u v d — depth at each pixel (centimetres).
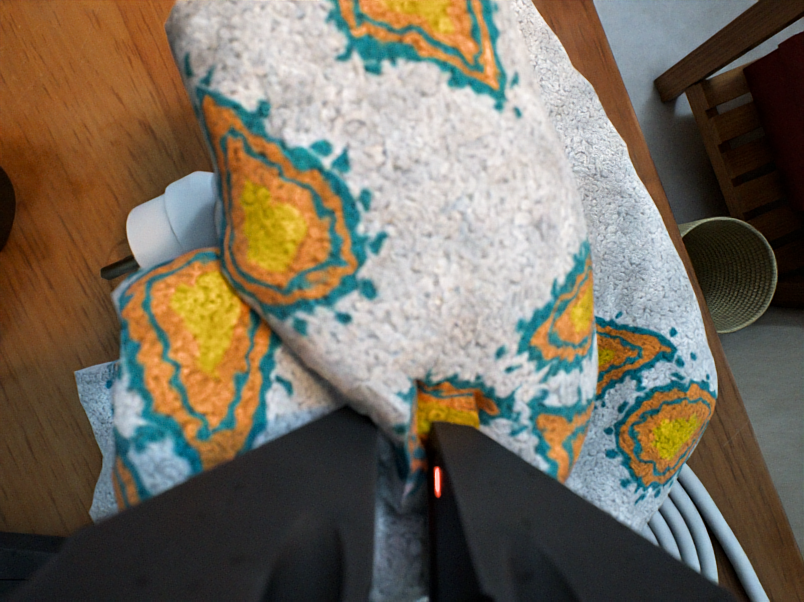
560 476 8.6
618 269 15.4
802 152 85.6
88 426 17.1
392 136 7.0
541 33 15.9
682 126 103.1
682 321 14.2
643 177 17.5
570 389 9.0
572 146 15.8
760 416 61.3
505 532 5.5
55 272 16.8
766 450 54.5
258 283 7.5
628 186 15.2
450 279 7.4
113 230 16.8
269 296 7.4
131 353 7.2
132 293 7.9
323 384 8.7
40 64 16.5
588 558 5.3
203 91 7.6
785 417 59.0
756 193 92.2
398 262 7.2
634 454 13.8
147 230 13.3
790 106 84.4
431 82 7.1
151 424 6.9
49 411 17.0
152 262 13.4
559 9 17.1
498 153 7.4
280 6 7.0
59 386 17.0
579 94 15.8
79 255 16.8
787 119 85.9
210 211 13.1
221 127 7.5
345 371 7.3
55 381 17.0
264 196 7.3
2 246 16.2
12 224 15.8
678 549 17.8
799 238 93.2
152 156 16.8
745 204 92.2
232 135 7.4
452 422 8.8
